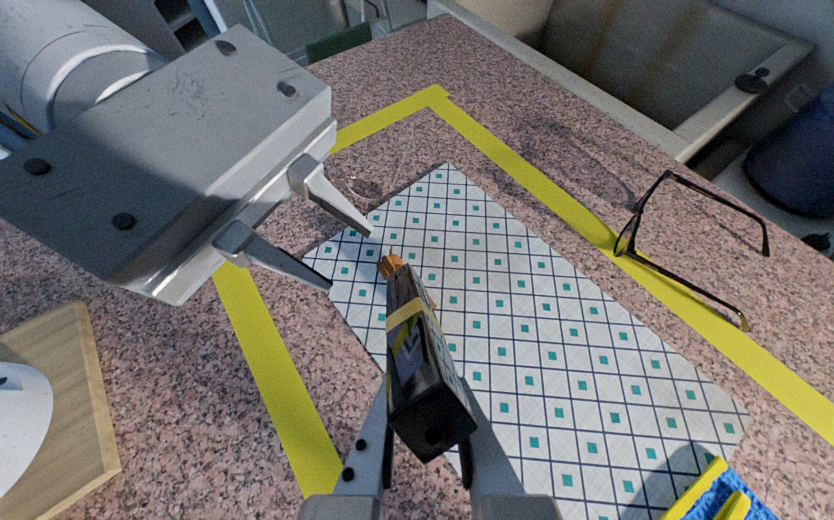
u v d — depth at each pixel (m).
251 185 0.140
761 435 0.265
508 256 0.347
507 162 0.419
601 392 0.279
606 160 0.421
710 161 0.798
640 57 0.882
